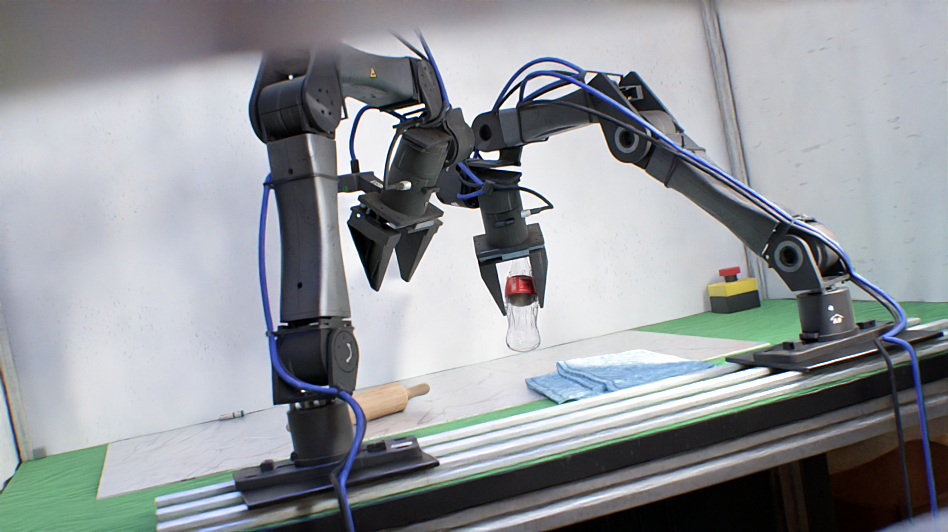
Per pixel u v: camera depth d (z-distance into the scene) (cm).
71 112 184.9
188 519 106.7
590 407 131.8
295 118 117.8
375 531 110.2
